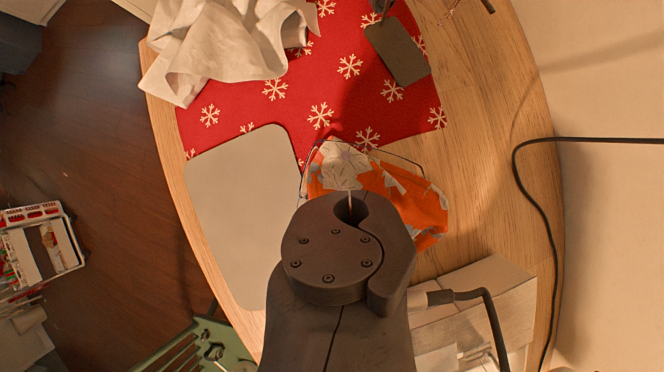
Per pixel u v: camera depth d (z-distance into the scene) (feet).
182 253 3.544
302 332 0.215
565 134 0.695
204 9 0.529
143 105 3.180
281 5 0.596
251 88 0.772
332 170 0.760
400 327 0.232
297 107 0.778
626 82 0.375
